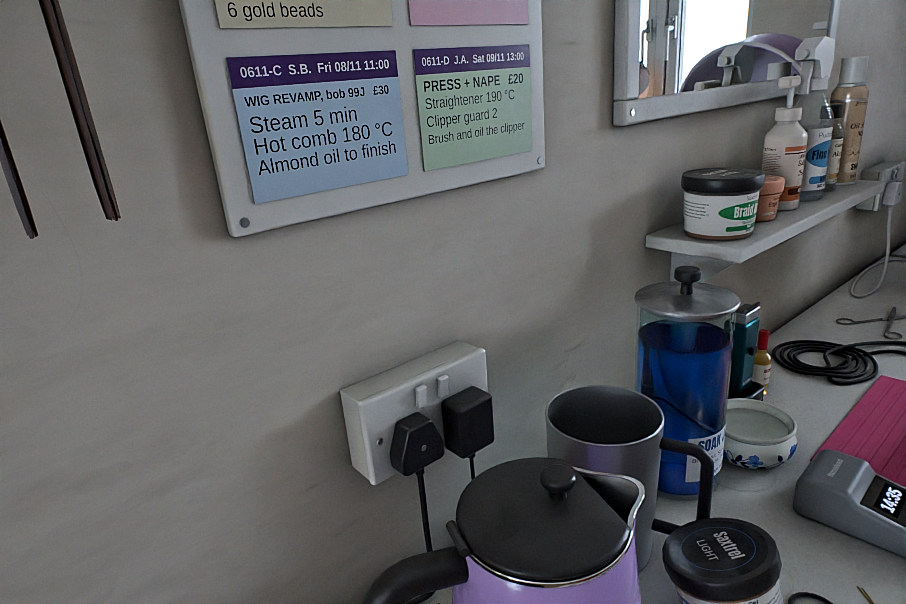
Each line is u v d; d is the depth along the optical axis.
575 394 0.647
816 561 0.610
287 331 0.489
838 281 1.346
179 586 0.478
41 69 0.348
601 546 0.362
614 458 0.546
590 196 0.703
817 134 0.862
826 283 1.298
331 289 0.507
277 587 0.540
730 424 0.831
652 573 0.613
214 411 0.464
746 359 0.843
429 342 0.592
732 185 0.708
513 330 0.669
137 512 0.443
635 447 0.544
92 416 0.408
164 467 0.449
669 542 0.553
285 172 0.443
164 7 0.381
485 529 0.382
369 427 0.514
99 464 0.418
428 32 0.497
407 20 0.482
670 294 0.668
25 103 0.347
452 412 0.547
